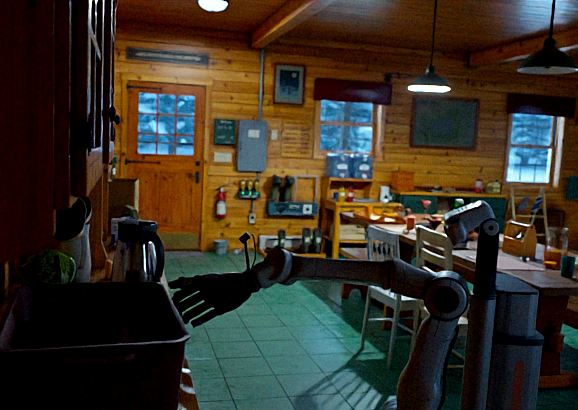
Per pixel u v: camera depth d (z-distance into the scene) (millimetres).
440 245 3342
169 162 7313
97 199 2254
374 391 3487
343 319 4892
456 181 8312
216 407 3174
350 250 5536
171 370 962
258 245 7728
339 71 7694
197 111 7316
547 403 3436
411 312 4701
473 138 8274
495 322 1357
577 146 8723
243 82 7415
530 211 8669
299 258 1495
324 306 5256
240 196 7479
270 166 7632
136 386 949
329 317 4929
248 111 7472
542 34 6543
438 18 6003
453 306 1355
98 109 1201
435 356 1396
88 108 808
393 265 1410
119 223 1485
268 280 1504
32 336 1255
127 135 7152
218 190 7508
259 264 1514
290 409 3194
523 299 1332
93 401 932
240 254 7455
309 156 7722
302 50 7540
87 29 788
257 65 7425
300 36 7403
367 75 7794
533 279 3154
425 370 1406
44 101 760
